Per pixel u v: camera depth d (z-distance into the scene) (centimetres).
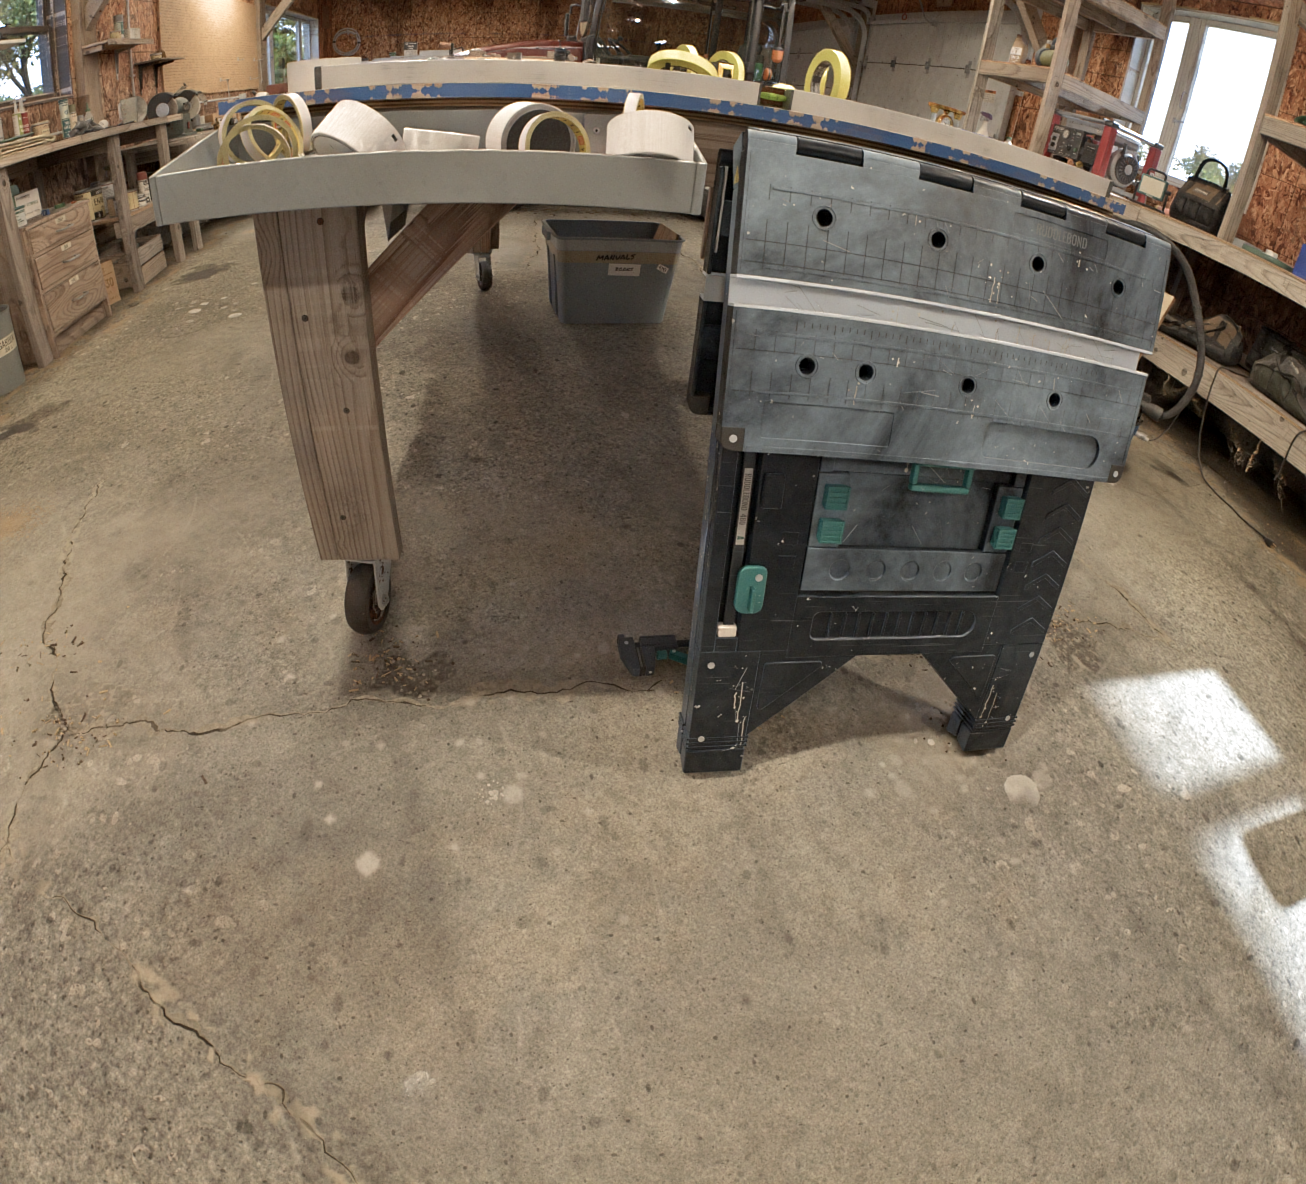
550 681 124.3
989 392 81.8
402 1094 69.2
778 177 66.8
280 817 96.0
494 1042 76.2
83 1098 57.4
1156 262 75.2
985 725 115.5
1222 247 211.0
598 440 194.3
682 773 112.0
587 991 83.0
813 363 78.0
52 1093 56.2
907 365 78.9
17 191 195.4
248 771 101.1
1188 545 194.7
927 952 90.1
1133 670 142.7
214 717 108.0
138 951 75.1
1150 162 275.1
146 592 128.9
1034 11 327.0
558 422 200.7
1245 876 99.6
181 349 232.3
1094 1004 82.9
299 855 91.8
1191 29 255.8
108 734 101.0
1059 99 347.7
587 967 85.6
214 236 397.2
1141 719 130.4
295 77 74.0
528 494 169.6
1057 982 86.0
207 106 429.1
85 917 76.6
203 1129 59.9
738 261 70.9
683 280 341.1
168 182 50.5
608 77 70.4
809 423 81.1
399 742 110.1
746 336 75.1
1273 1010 78.0
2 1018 60.9
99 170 291.4
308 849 92.8
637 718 119.9
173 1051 66.3
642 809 106.0
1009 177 80.5
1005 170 76.9
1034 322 77.9
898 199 69.1
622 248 249.6
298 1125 63.5
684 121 57.1
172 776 97.6
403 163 54.5
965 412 82.7
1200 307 176.2
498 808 103.1
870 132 73.3
